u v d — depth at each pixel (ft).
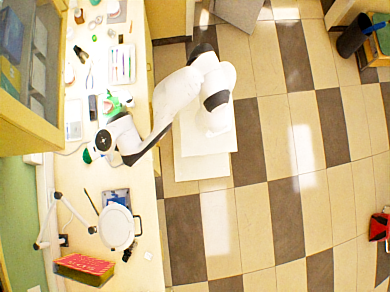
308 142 8.332
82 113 5.197
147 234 4.872
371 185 8.170
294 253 7.729
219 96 3.410
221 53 8.701
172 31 8.075
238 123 8.340
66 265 3.749
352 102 8.641
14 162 3.526
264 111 8.438
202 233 7.747
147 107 5.274
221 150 5.636
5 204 3.076
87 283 3.740
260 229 7.827
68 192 4.923
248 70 8.643
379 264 7.667
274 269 7.629
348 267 7.665
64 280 4.583
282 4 9.131
